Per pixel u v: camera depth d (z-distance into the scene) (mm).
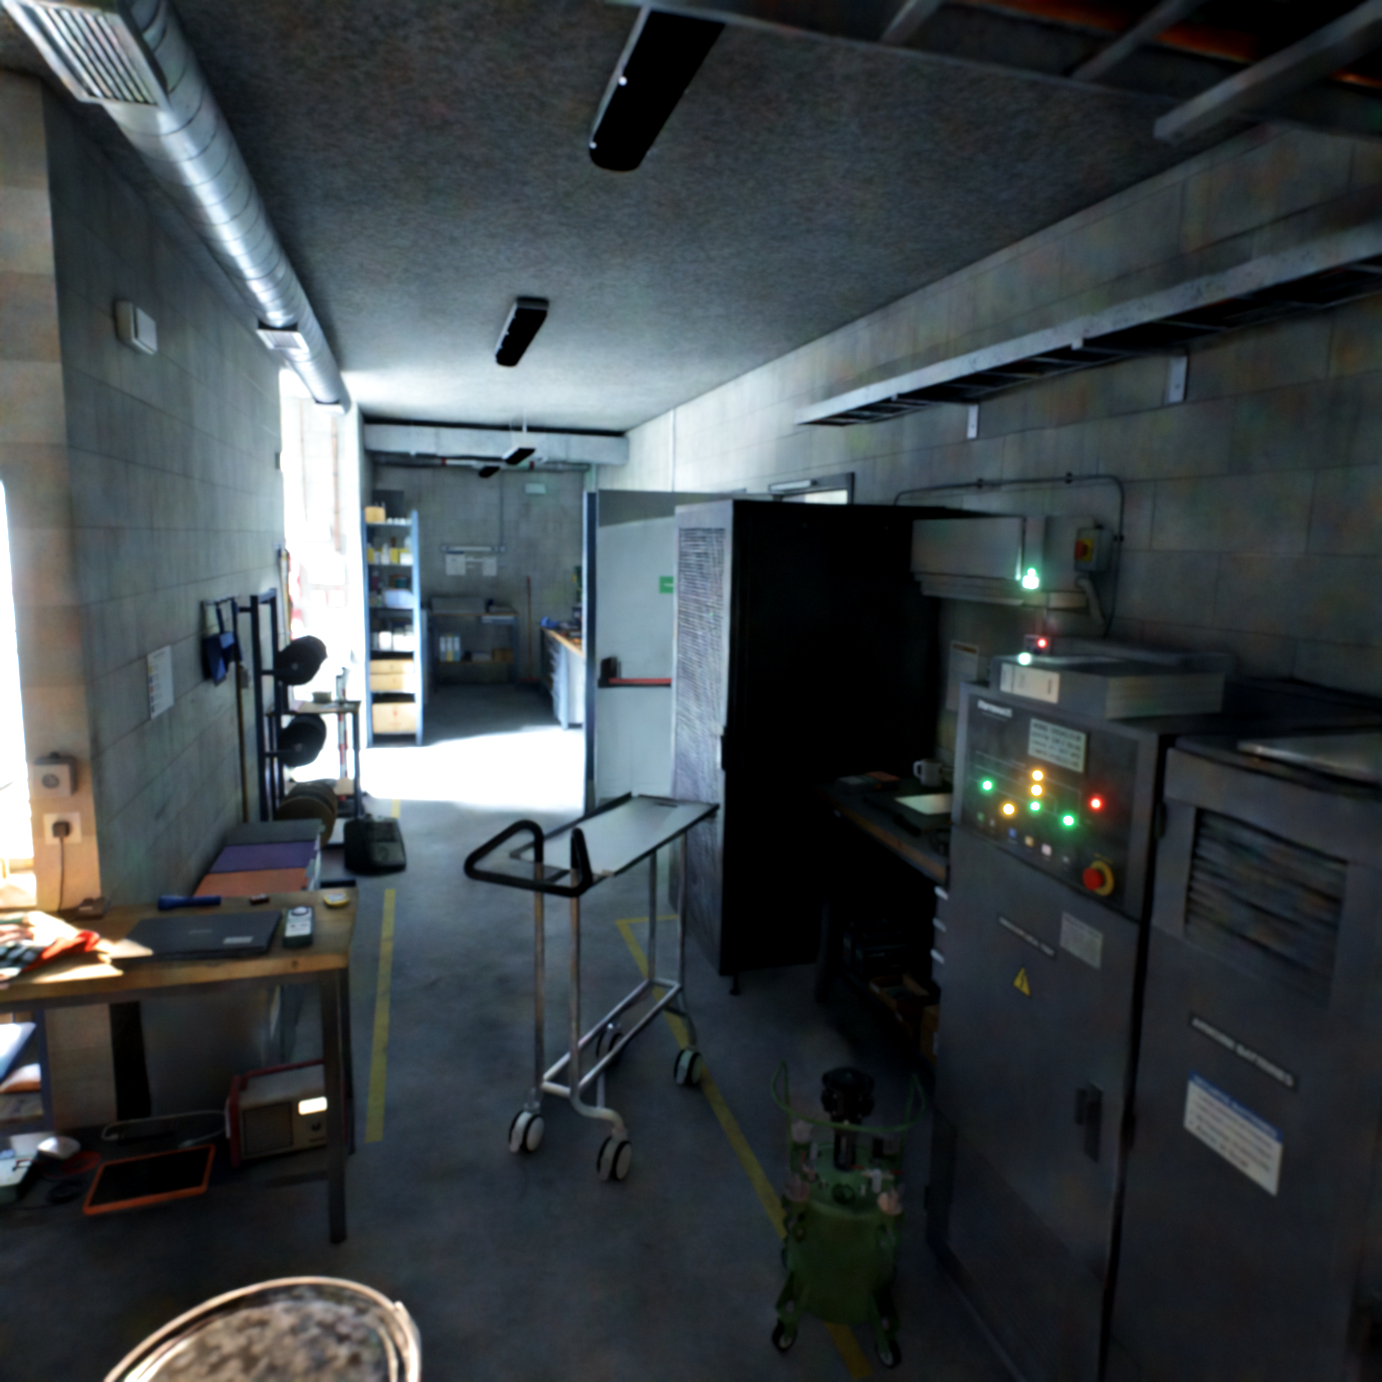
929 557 3488
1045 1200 1875
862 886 3850
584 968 3997
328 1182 2388
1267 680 2259
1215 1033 1463
